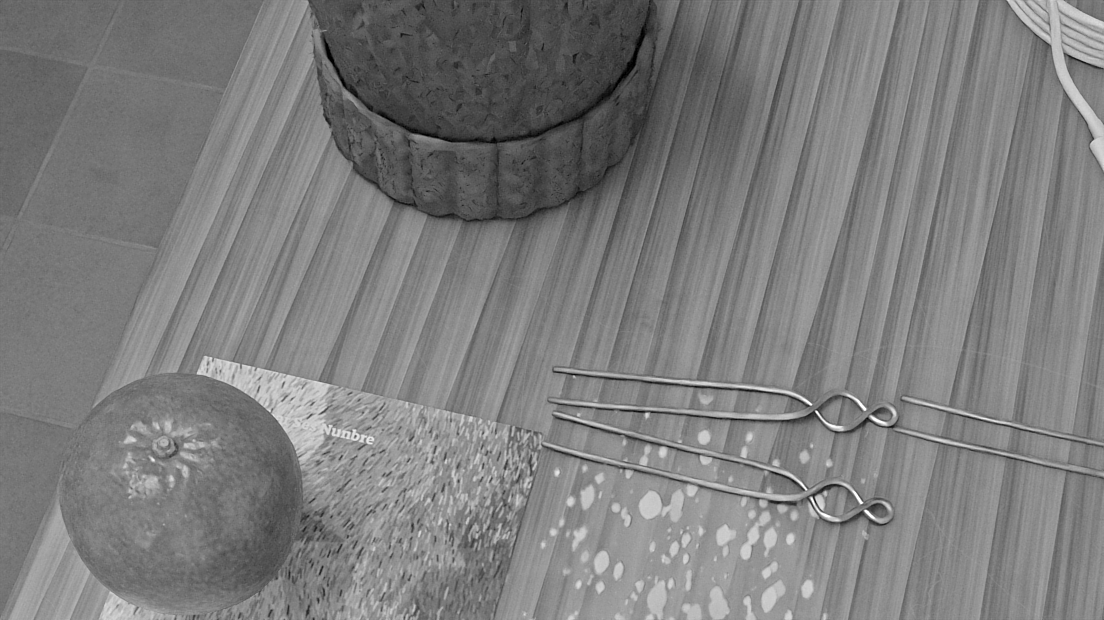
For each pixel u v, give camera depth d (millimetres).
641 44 467
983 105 500
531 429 456
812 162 493
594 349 467
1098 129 488
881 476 445
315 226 491
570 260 481
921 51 510
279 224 492
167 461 376
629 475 448
